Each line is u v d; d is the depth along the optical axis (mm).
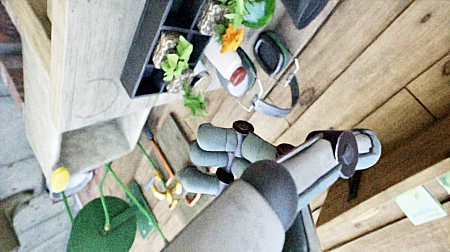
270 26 664
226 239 58
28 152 1619
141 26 324
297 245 79
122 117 1291
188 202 1163
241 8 257
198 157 138
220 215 63
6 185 1713
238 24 266
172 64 323
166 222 1455
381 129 619
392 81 585
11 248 1689
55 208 2445
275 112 546
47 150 894
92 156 1169
